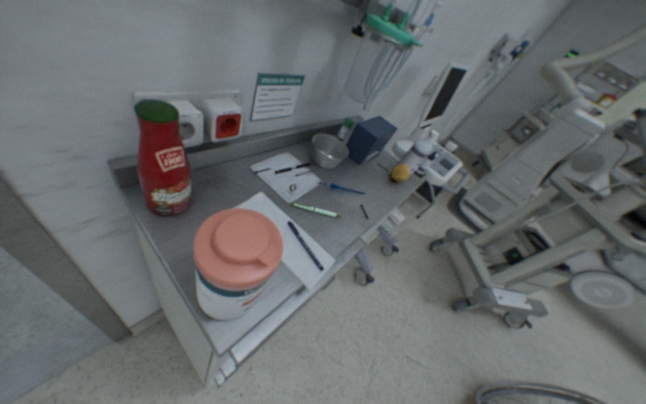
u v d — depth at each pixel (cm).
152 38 34.5
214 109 44.3
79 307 64.7
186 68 40.6
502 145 340.8
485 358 152.8
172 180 38.3
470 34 125.9
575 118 186.3
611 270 206.0
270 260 26.7
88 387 84.8
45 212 41.5
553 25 316.6
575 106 194.2
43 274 49.4
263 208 53.9
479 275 168.3
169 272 38.2
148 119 30.8
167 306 73.1
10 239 40.0
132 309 86.8
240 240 26.8
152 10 32.3
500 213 246.8
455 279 192.9
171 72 39.4
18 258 43.3
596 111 317.4
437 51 111.4
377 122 83.7
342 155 76.3
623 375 188.6
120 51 33.0
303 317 128.6
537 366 163.7
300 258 48.5
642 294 197.2
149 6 31.8
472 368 144.7
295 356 114.8
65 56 29.7
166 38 35.6
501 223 162.8
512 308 156.3
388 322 145.1
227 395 96.6
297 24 49.4
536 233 168.1
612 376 183.4
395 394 119.5
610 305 208.9
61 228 45.6
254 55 47.6
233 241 26.4
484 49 167.8
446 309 168.4
